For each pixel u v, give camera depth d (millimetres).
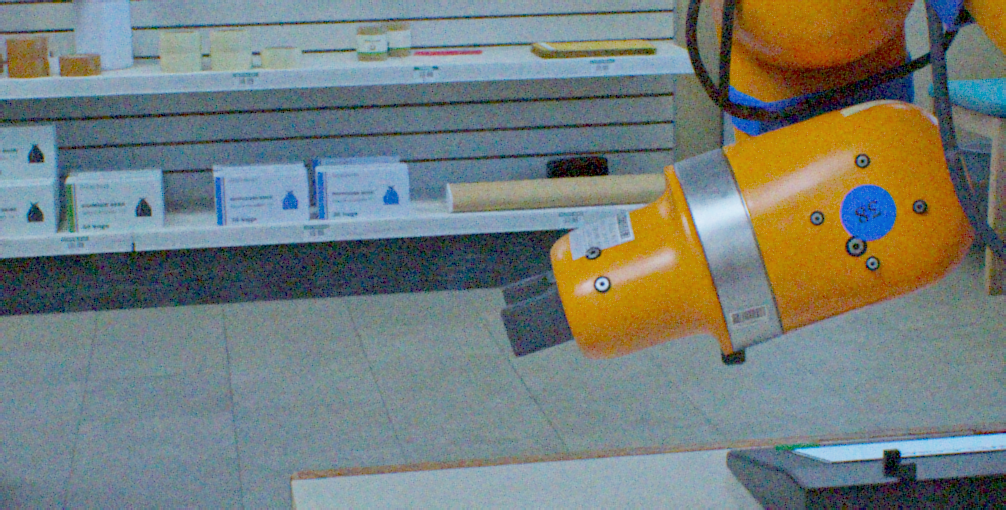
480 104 5045
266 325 4428
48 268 4573
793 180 692
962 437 955
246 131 4955
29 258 4560
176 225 4619
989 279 4574
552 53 4755
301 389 3886
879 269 692
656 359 4063
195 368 4063
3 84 4520
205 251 4629
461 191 4761
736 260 691
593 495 940
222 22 4886
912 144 689
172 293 4637
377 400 3796
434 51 4842
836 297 699
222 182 4578
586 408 3713
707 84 725
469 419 3656
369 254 4700
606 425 3600
